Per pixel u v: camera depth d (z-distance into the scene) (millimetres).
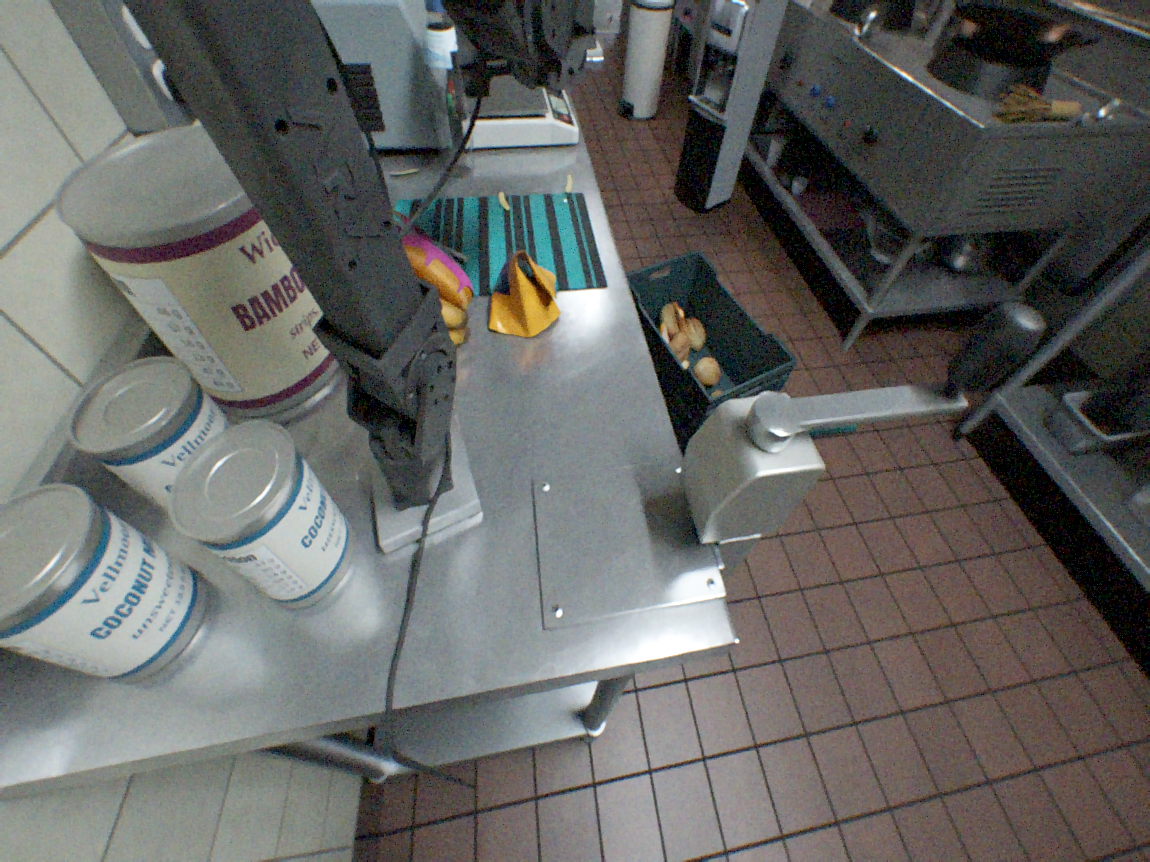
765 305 2036
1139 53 1437
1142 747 1108
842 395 301
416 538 369
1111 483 1288
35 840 317
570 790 1005
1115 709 1153
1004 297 1818
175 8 135
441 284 459
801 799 1016
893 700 1140
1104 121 1365
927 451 1603
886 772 1053
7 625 226
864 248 1976
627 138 2983
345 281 220
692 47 3183
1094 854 986
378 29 628
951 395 304
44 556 241
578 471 419
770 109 2862
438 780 1003
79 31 384
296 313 405
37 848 318
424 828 956
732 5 1859
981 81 1418
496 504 395
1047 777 1063
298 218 192
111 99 419
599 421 454
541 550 368
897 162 1513
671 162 2813
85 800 353
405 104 696
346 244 211
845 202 2204
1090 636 1257
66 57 380
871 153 1617
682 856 950
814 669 1173
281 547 284
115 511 371
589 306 556
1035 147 1304
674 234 2338
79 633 254
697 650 337
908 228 1487
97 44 391
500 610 344
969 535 1419
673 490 407
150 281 324
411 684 313
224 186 340
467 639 331
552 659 326
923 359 1881
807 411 292
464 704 332
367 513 384
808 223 2075
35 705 295
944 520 1446
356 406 333
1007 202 1429
